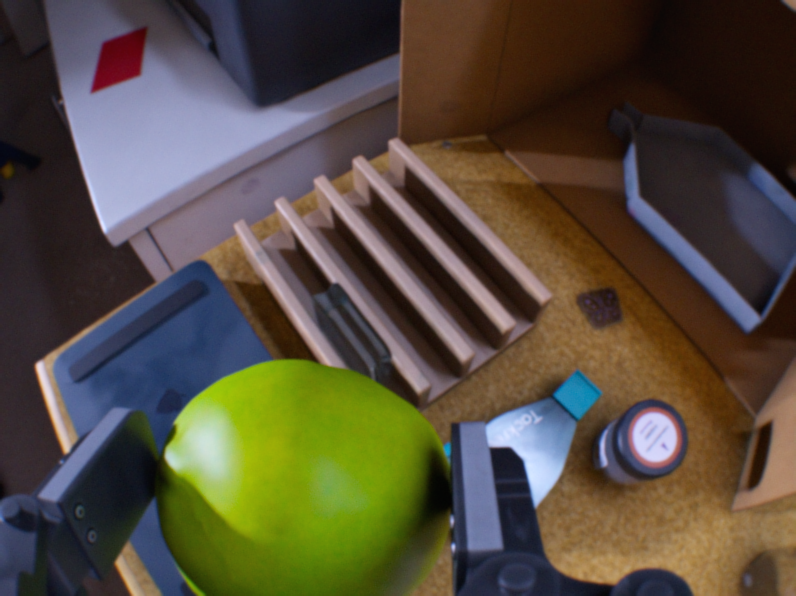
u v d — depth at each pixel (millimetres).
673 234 339
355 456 91
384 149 525
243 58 361
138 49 471
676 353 319
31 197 1325
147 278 1197
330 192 322
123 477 94
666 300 334
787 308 334
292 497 84
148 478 105
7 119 1526
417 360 302
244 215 464
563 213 371
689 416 297
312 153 462
